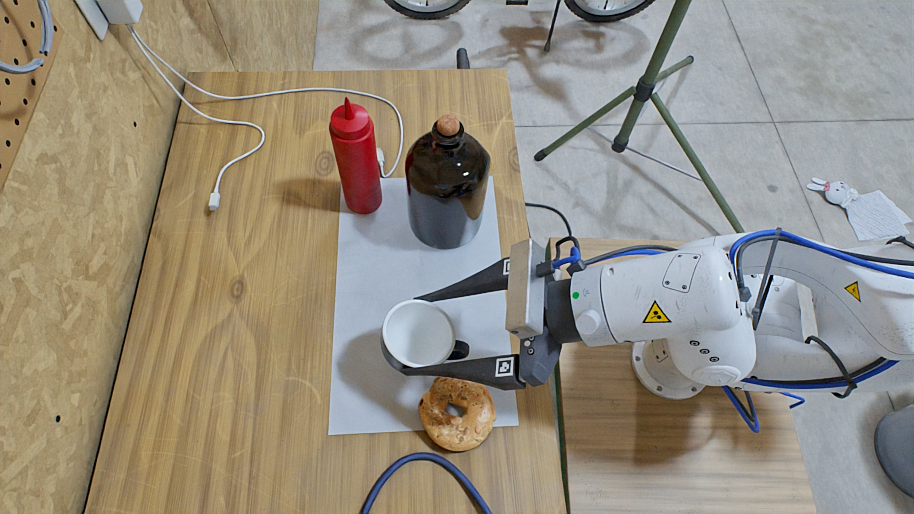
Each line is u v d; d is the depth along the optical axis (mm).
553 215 1865
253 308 746
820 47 2311
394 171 862
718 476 831
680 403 881
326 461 658
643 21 2344
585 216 1869
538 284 512
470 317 751
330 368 711
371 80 950
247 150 870
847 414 1586
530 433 683
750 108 2132
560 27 2306
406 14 2257
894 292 463
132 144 773
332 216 819
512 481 656
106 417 690
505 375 533
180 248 784
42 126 590
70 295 627
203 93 921
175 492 636
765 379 605
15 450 537
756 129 2083
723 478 830
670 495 816
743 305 523
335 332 733
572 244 1011
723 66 2235
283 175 850
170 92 896
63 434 608
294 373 706
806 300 1752
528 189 1912
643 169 1972
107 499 630
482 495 648
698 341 484
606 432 855
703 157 2009
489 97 942
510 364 536
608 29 2312
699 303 456
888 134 2097
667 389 881
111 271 711
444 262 789
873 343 491
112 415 673
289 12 1756
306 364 713
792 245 522
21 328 550
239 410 682
